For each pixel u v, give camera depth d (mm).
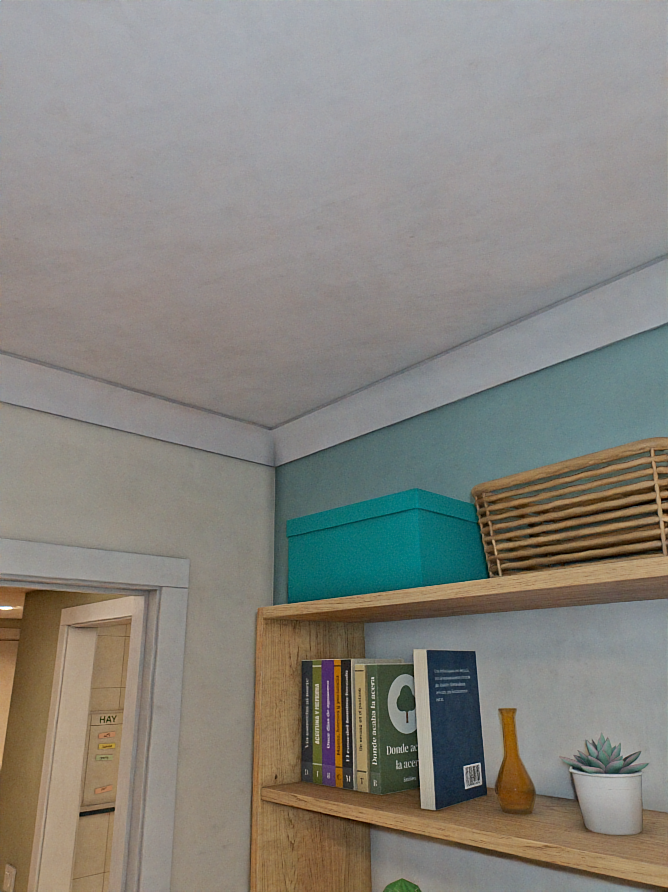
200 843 1448
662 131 821
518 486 1263
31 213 953
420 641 1332
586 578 811
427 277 1122
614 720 1019
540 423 1257
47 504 1410
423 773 991
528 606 1100
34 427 1434
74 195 918
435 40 698
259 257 1061
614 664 1037
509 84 752
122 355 1384
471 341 1337
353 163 867
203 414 1677
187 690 1520
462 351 1361
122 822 1401
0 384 1391
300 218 971
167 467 1636
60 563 1386
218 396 1596
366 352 1384
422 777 990
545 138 830
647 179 902
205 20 674
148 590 1550
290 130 812
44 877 2436
